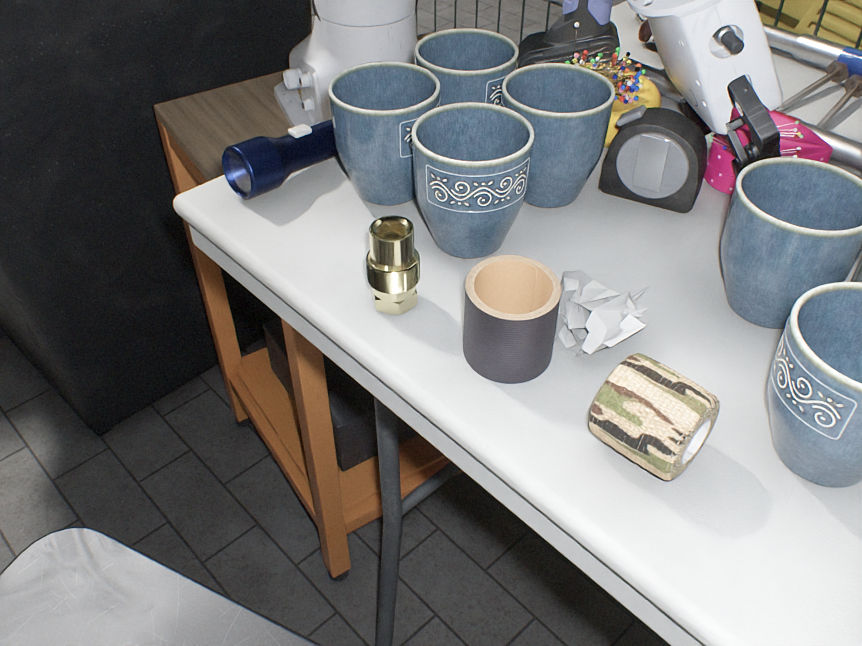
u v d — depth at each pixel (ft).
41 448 4.434
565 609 3.728
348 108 1.724
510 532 4.035
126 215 3.790
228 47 3.710
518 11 9.067
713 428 1.417
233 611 2.148
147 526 4.062
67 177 3.463
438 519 4.092
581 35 2.355
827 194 1.566
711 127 1.787
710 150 1.968
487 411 1.447
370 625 3.671
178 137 3.070
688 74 1.706
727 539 1.251
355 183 1.903
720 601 1.174
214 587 3.812
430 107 1.759
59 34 3.116
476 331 1.451
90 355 4.081
